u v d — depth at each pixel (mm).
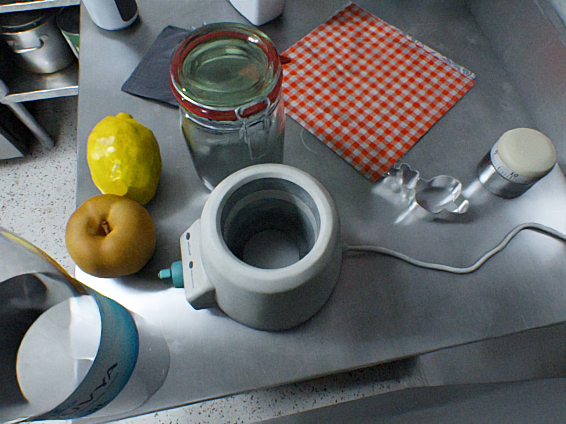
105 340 228
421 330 400
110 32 563
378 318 404
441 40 573
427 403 555
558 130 479
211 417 1160
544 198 468
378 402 774
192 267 352
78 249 357
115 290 409
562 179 479
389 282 420
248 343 391
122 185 399
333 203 321
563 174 482
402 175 476
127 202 382
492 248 439
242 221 380
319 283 314
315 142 493
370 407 698
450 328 402
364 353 389
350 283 419
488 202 463
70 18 1168
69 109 1614
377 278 422
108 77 528
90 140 401
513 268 430
